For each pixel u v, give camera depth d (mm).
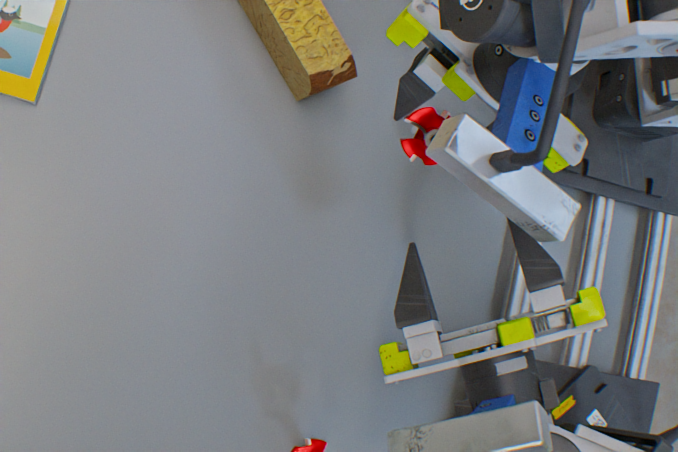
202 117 732
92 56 736
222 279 711
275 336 705
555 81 354
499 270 720
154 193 720
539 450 378
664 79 586
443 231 723
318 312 709
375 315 710
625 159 704
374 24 750
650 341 693
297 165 728
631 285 721
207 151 727
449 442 402
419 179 730
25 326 699
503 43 428
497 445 383
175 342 701
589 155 703
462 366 519
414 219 724
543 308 494
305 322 707
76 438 685
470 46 519
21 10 728
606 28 379
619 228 730
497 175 399
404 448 416
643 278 714
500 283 718
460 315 712
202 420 691
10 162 720
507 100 445
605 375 682
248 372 699
